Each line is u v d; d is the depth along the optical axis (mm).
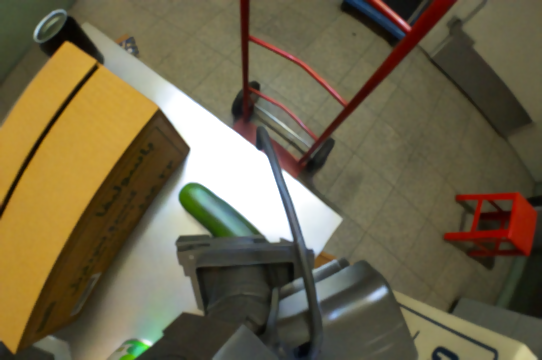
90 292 265
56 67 186
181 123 322
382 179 1224
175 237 298
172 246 296
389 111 1293
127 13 1297
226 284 165
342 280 103
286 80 1274
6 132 173
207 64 1260
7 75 1171
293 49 1312
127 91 187
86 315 269
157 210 302
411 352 79
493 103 1214
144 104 188
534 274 979
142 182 245
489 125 1363
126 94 187
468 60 1145
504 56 919
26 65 1196
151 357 75
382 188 1216
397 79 1338
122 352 228
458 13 994
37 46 1225
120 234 265
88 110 180
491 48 955
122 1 1315
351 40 1359
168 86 329
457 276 1168
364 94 481
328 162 1216
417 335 151
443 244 1193
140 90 326
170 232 299
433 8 229
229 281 167
